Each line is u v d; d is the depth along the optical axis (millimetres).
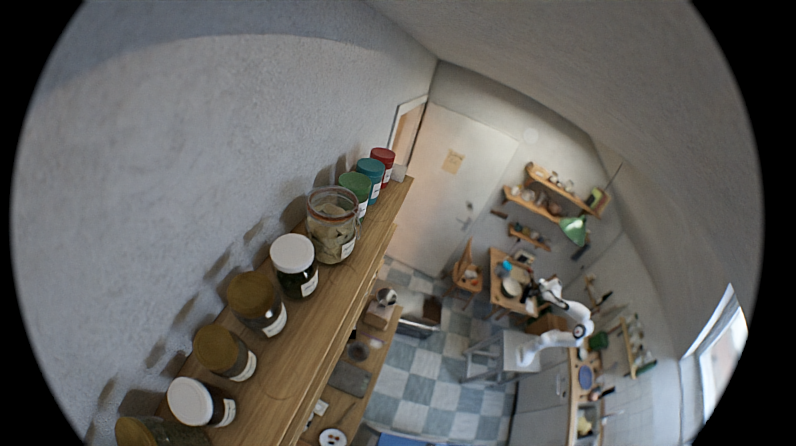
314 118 393
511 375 1904
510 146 1553
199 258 234
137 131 94
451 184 1989
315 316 358
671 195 379
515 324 2442
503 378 1873
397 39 556
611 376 945
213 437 137
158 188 143
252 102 229
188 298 221
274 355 284
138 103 82
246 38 157
